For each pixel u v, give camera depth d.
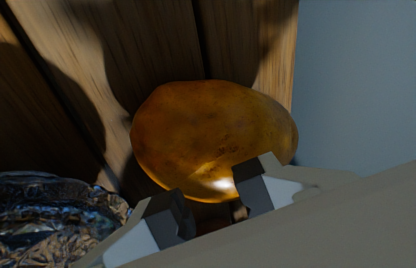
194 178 0.125
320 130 0.296
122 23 0.134
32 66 0.122
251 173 0.073
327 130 0.287
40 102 0.132
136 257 0.068
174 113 0.130
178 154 0.122
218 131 0.128
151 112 0.133
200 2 0.152
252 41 0.187
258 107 0.145
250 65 0.199
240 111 0.136
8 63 0.116
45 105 0.134
